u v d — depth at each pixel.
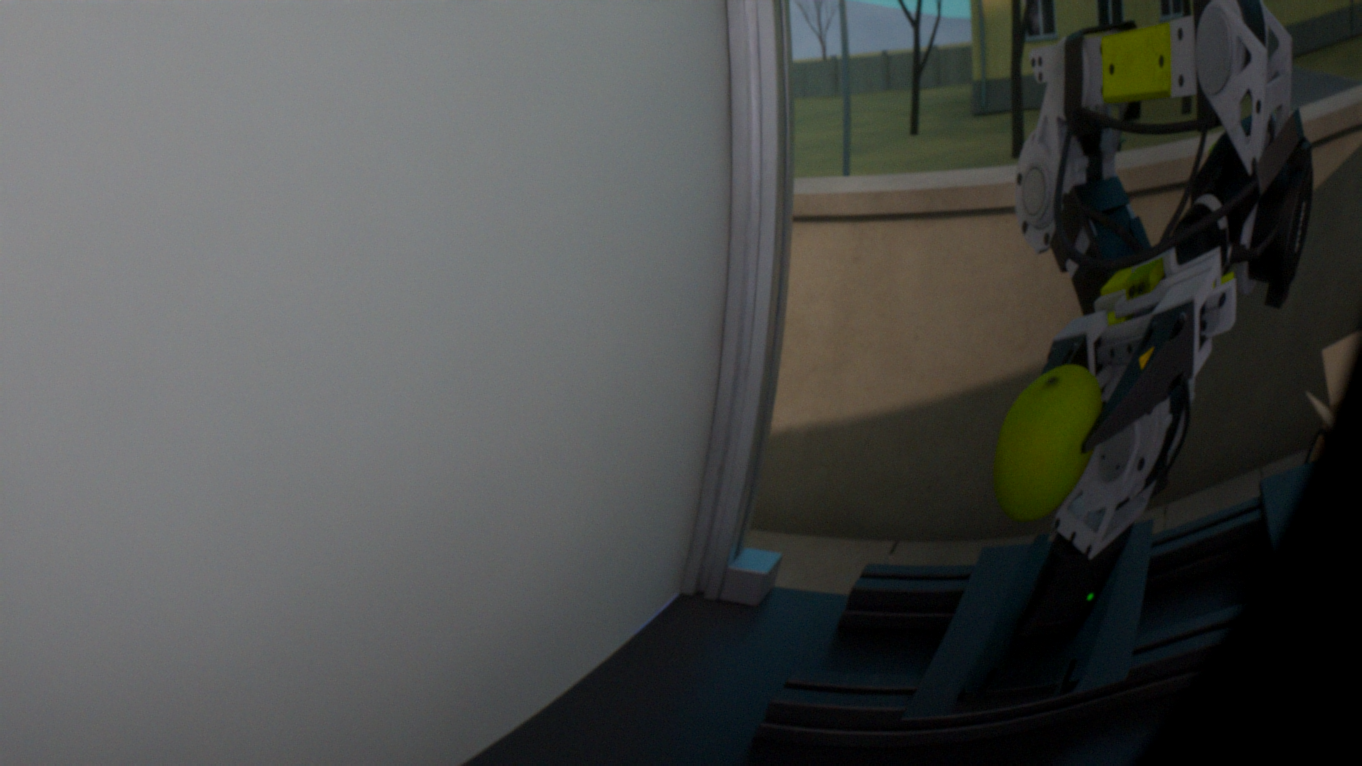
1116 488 0.157
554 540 0.429
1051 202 0.342
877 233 1.519
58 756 0.259
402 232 0.375
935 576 0.336
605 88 0.470
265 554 0.322
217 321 0.321
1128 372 0.140
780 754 0.267
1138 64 0.248
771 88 0.540
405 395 0.369
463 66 0.404
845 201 1.579
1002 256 1.218
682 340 0.514
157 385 0.305
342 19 0.366
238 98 0.335
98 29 0.307
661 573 0.510
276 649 0.320
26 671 0.261
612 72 0.476
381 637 0.353
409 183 0.379
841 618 0.383
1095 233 0.286
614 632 0.474
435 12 0.397
